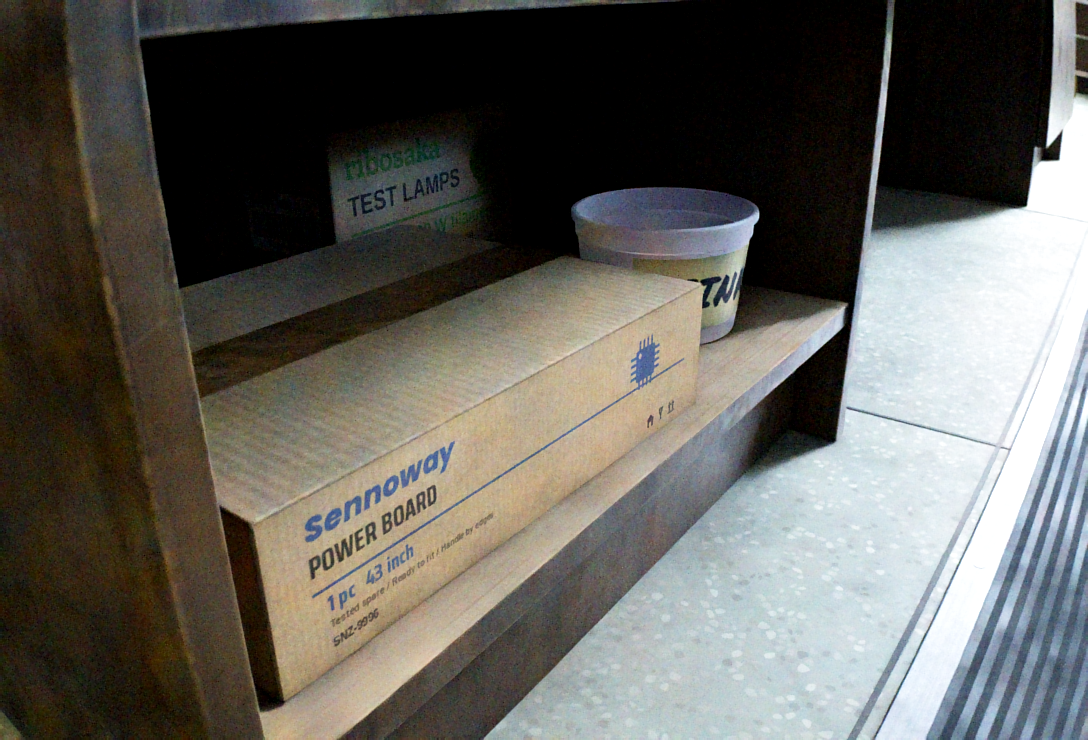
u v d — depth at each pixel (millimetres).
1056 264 1158
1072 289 1063
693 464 589
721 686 474
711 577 561
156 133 775
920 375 837
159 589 225
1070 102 1737
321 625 313
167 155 789
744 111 674
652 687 475
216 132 652
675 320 473
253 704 252
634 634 514
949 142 1502
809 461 693
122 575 238
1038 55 1356
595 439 436
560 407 403
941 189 1537
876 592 543
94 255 186
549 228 824
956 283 1086
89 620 271
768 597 542
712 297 586
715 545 593
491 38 793
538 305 461
